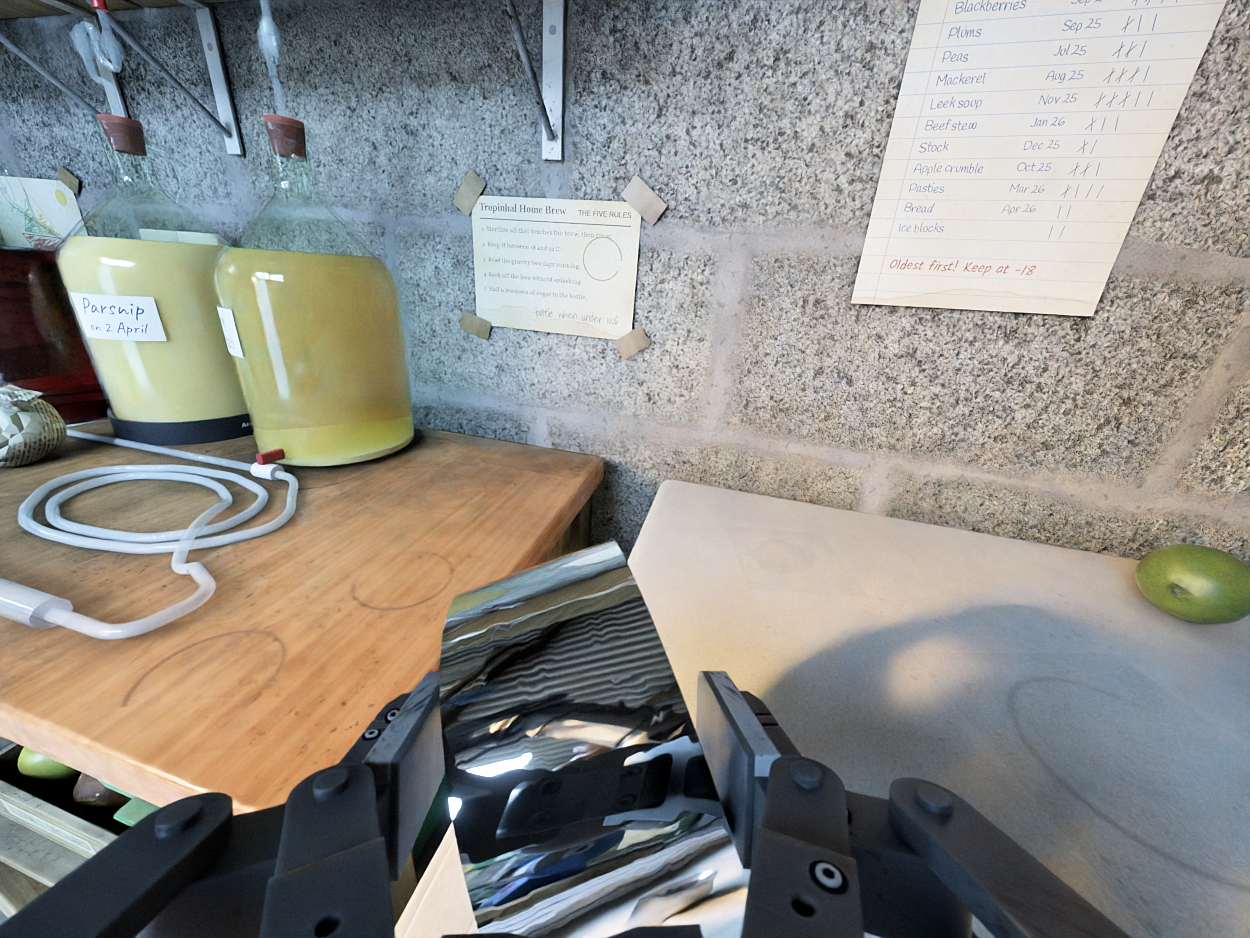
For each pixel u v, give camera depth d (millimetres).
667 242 504
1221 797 239
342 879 53
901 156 422
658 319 539
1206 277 400
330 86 539
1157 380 436
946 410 493
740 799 88
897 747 252
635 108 466
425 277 597
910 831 70
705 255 500
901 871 70
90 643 268
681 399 567
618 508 649
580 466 555
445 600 322
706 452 583
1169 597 363
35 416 458
